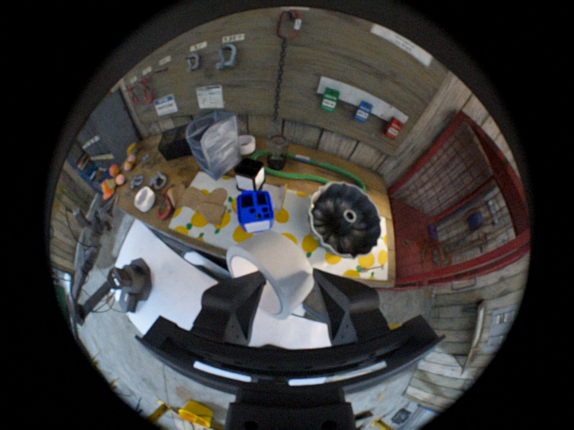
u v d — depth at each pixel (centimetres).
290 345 37.4
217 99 44.1
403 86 23.9
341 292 6.9
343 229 42.5
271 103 46.2
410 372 66.1
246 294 8.0
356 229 48.9
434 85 15.2
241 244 13.3
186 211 43.4
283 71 32.7
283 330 39.9
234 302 6.3
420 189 63.8
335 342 6.7
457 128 21.5
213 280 43.8
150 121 48.7
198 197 46.1
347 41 16.9
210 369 26.9
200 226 42.1
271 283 11.2
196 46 16.9
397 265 58.6
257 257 11.5
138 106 34.3
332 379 76.9
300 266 13.0
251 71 32.9
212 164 43.0
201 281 42.7
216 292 6.4
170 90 33.8
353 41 16.2
